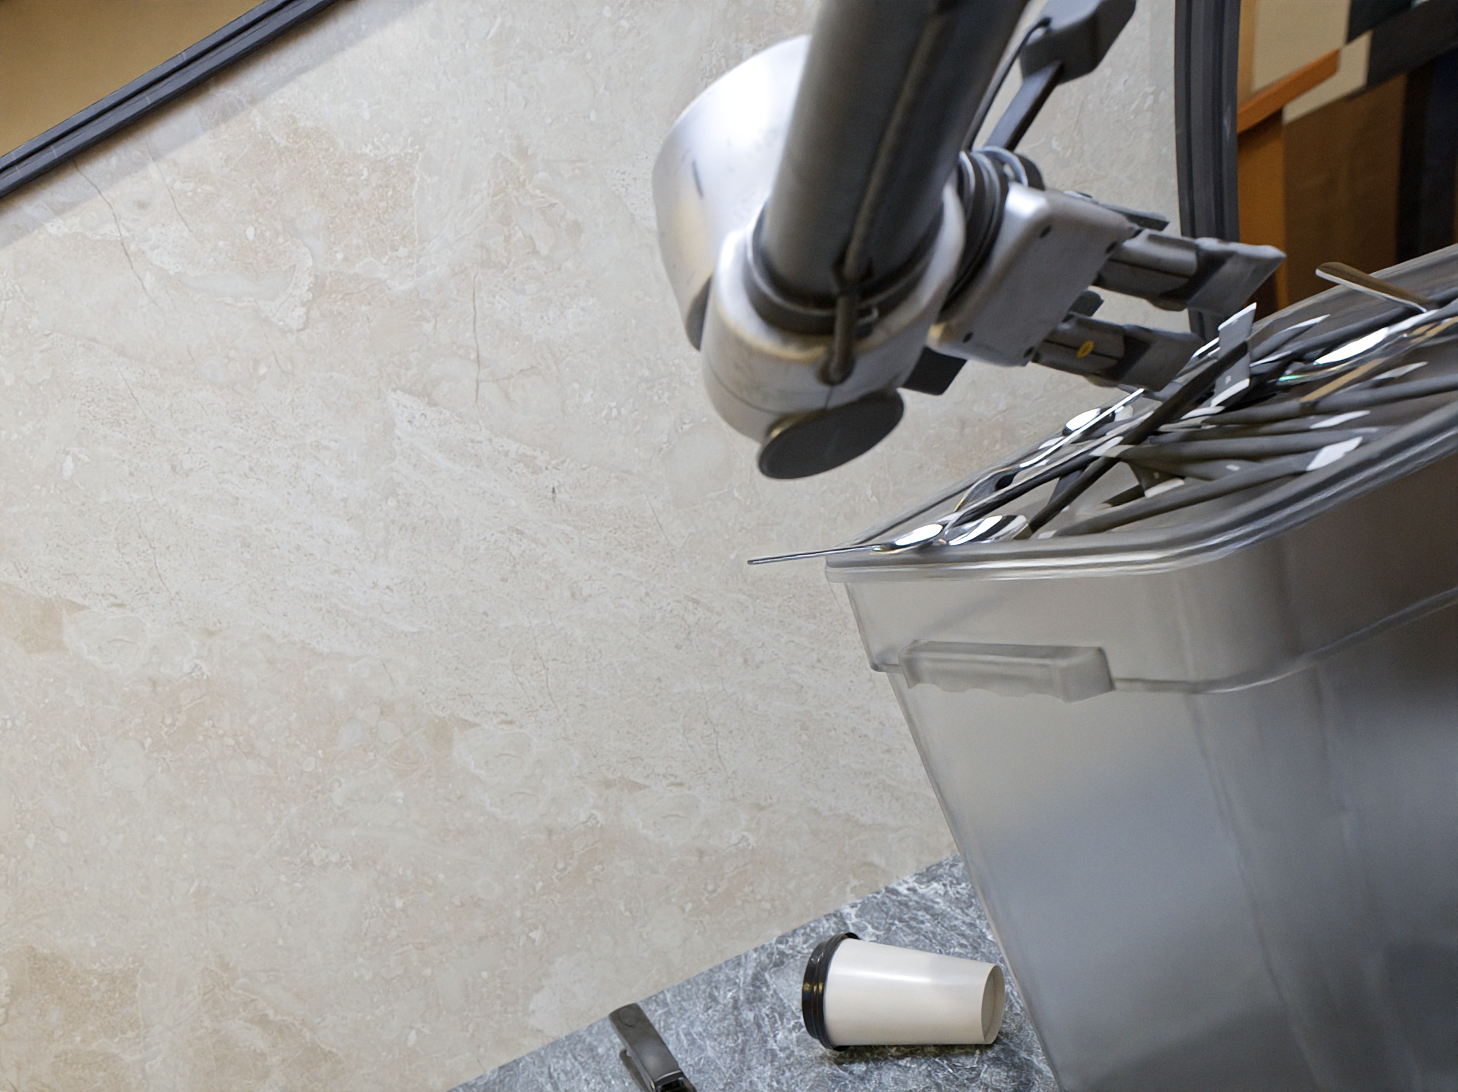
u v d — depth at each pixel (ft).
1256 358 2.442
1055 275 1.995
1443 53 7.415
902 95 1.339
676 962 4.309
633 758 4.100
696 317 1.877
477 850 4.153
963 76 1.353
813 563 3.965
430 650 3.961
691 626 3.994
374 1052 4.332
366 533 3.850
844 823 4.208
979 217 1.929
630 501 3.877
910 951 3.414
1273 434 2.189
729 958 4.317
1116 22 1.956
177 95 3.487
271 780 4.042
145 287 3.627
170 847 4.083
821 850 4.229
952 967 3.320
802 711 4.094
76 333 3.648
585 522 3.885
